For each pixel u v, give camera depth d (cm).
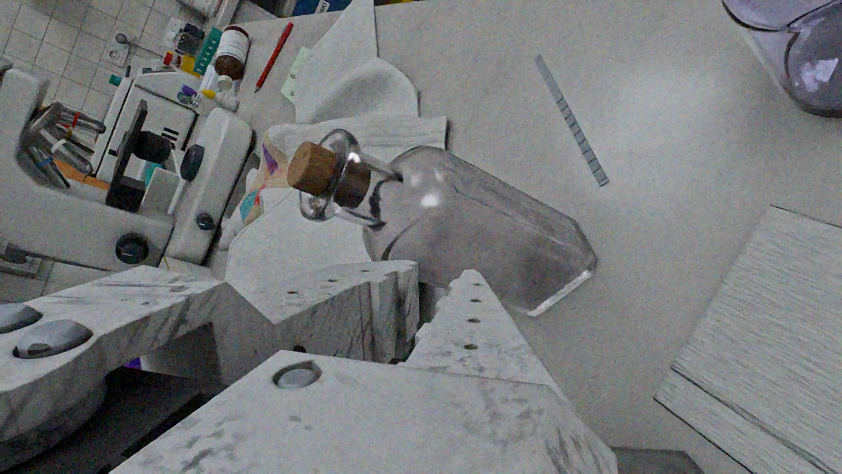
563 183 25.4
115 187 70.0
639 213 21.5
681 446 17.3
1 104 63.0
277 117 71.1
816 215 16.2
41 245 70.7
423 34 42.9
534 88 29.4
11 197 66.9
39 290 80.7
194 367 6.2
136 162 129.1
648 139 22.2
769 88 18.6
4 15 172.9
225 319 6.0
